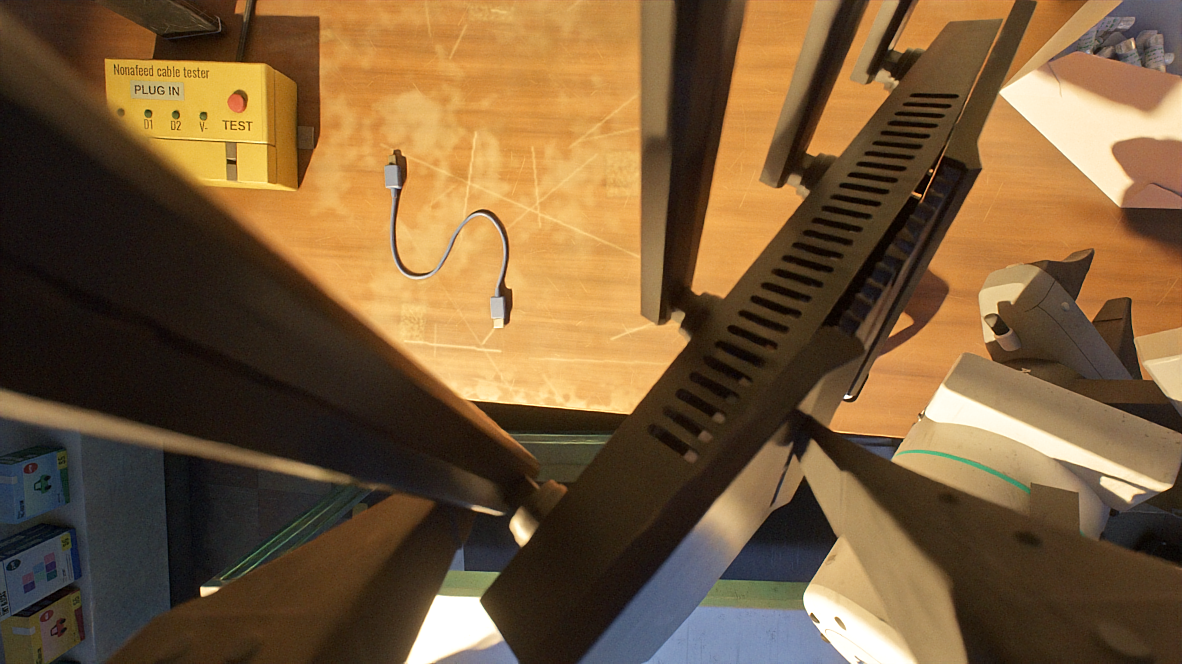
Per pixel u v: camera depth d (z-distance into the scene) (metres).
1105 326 0.335
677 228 0.097
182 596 1.427
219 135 0.444
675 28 0.059
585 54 0.453
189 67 0.438
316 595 0.073
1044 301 0.291
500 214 0.477
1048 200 0.436
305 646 0.064
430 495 0.075
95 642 1.163
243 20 0.467
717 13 0.060
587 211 0.470
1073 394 0.238
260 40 0.475
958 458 0.251
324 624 0.067
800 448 0.115
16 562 1.016
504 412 1.315
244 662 0.063
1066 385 0.277
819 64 0.120
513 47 0.457
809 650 0.547
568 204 0.471
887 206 0.126
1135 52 0.388
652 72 0.068
